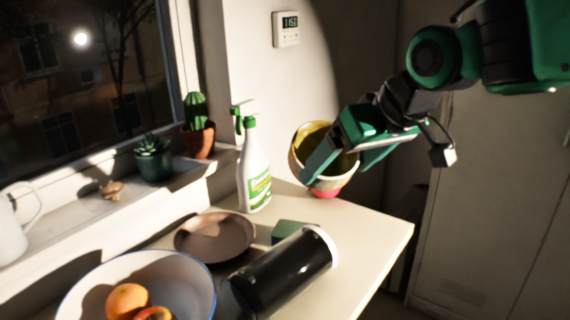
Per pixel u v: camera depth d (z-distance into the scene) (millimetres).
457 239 1253
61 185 620
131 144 732
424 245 1371
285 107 990
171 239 724
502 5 242
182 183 719
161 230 733
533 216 1030
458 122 1092
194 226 746
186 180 726
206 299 506
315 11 988
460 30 292
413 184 1830
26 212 573
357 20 1213
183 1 735
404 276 1741
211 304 472
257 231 740
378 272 607
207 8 744
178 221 768
